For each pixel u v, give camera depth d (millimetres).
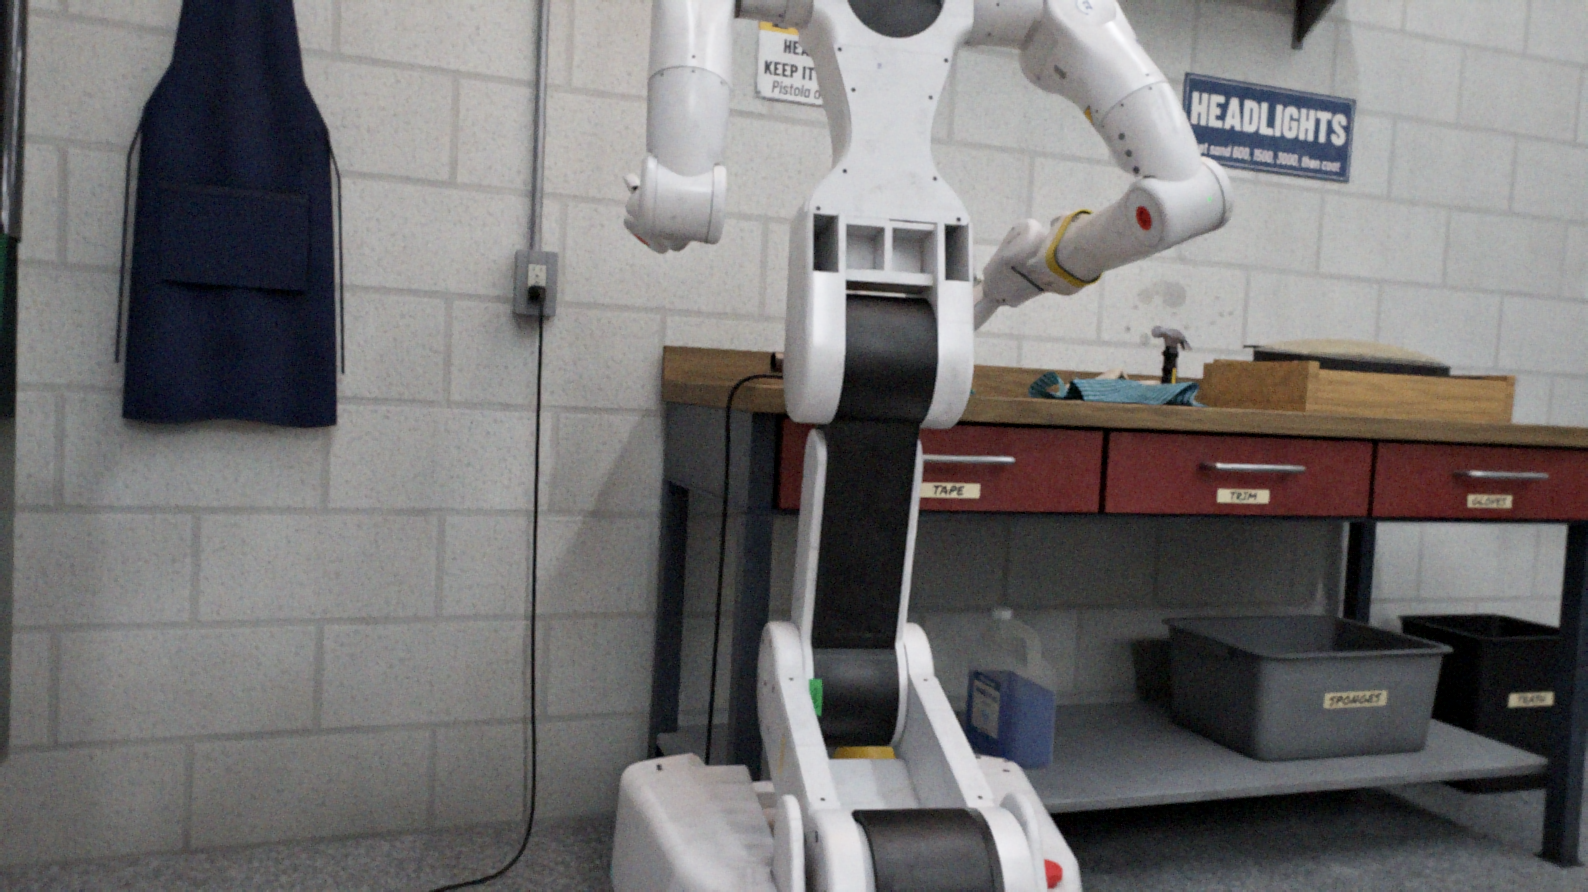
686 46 1188
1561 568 3045
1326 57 2674
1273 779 2075
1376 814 2457
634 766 1419
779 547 2295
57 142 1834
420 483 2053
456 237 2046
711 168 1191
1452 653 2651
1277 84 2633
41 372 1847
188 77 1849
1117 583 2577
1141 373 2561
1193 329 2601
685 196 1175
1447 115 2809
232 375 1897
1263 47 2612
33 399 1846
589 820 2187
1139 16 2496
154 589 1921
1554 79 2918
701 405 1869
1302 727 2187
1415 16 2754
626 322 2159
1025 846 1043
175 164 1850
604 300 2142
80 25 1834
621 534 2183
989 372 2388
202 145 1868
